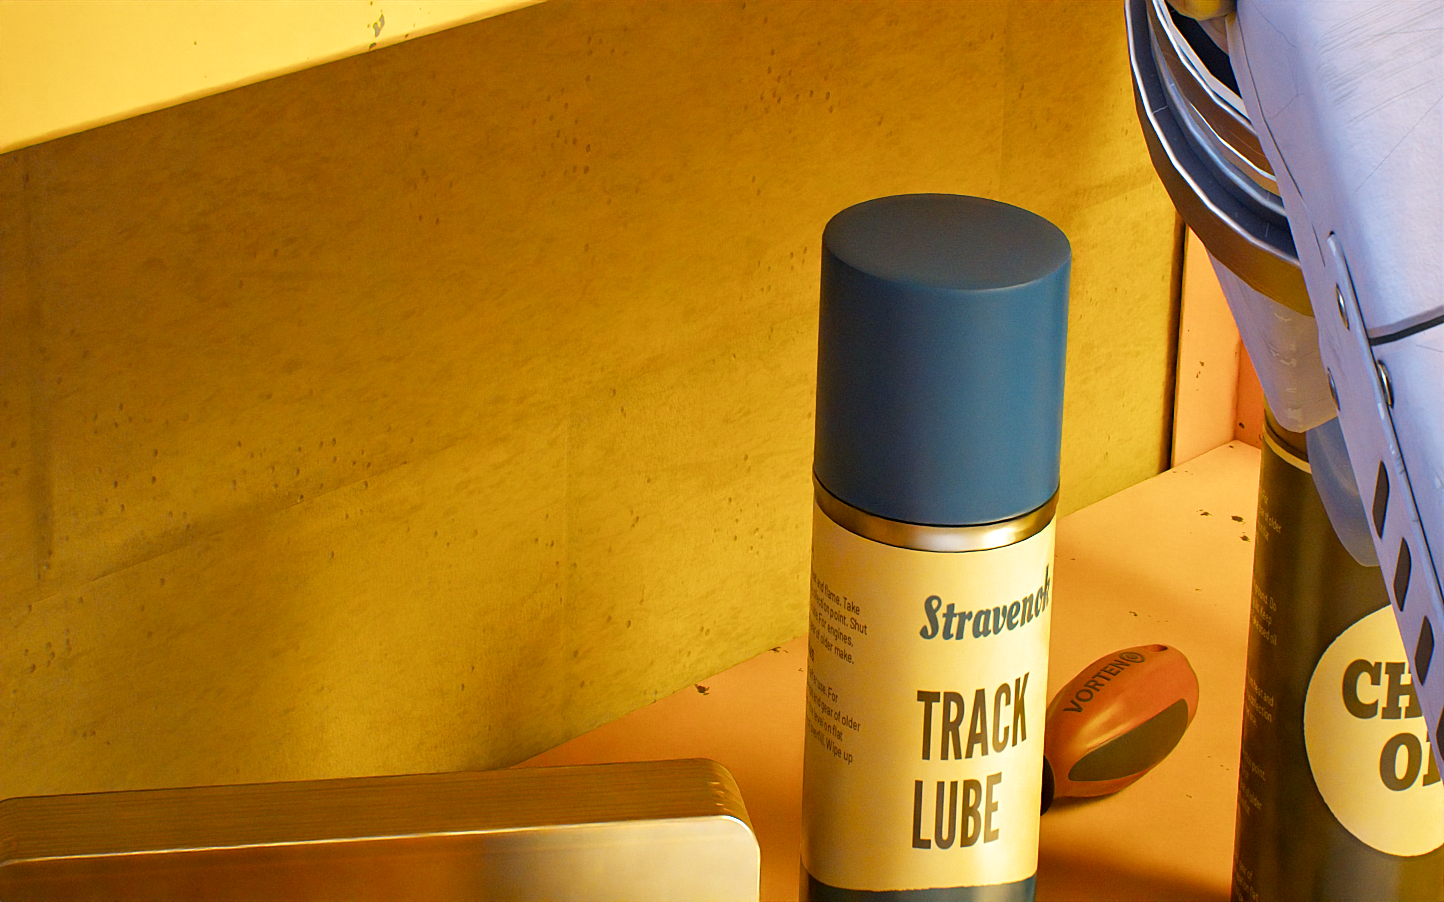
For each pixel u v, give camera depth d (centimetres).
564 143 125.1
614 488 130.2
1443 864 115.7
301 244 118.2
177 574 117.7
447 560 125.5
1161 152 52.9
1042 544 107.4
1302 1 42.1
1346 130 41.3
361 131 118.9
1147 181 147.4
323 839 105.8
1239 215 52.2
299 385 119.3
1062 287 105.6
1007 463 105.5
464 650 126.9
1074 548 144.1
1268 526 114.1
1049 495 107.2
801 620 138.5
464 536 125.8
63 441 113.4
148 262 114.2
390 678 124.8
